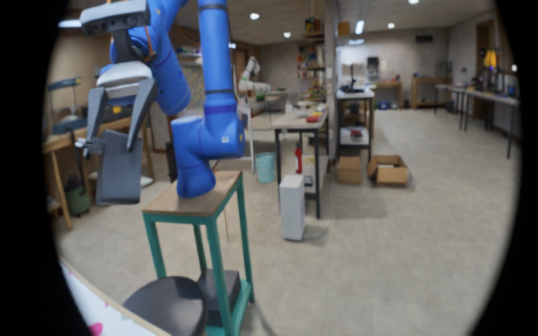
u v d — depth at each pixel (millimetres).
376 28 7193
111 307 288
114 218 2435
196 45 5358
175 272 1667
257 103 3767
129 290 1488
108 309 284
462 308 1126
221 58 915
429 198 2305
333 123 3305
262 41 8147
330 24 3041
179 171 997
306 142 4766
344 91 3461
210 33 887
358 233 1939
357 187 2724
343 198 2515
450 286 1295
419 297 1280
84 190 2350
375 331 1141
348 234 1942
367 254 1696
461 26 5906
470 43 5443
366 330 1156
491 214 1852
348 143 3476
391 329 1134
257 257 1783
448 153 3432
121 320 271
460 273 1365
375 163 2781
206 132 950
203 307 638
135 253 1873
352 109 6194
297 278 1557
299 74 8641
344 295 1388
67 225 2164
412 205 2230
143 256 1837
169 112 597
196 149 959
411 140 4259
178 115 4744
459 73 6248
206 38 893
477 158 3102
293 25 6062
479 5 4048
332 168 3286
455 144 3793
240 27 5707
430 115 6316
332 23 3030
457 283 1300
